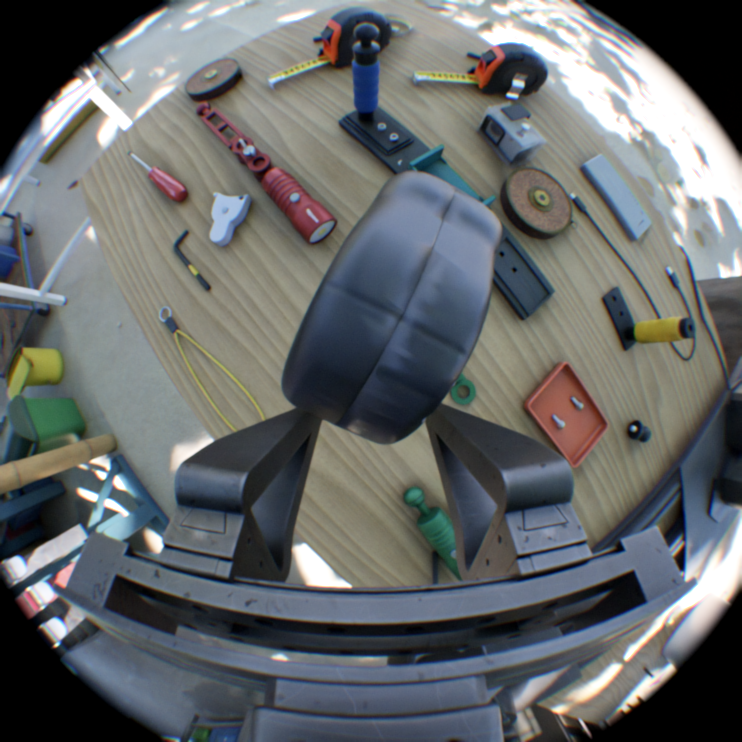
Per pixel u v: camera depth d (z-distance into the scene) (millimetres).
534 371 377
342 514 377
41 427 833
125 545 56
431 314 87
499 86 340
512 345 376
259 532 77
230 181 363
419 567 381
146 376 1156
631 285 377
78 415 1120
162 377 1158
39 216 1104
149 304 365
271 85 354
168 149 358
